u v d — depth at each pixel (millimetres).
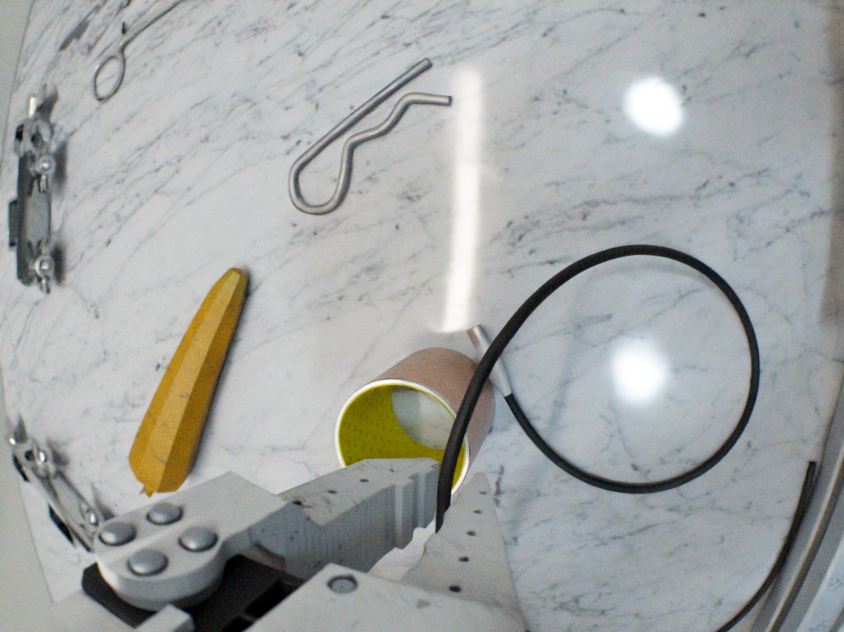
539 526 202
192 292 235
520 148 187
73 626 53
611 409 189
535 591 206
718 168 167
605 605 197
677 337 179
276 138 213
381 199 204
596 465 192
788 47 150
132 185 240
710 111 165
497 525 102
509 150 188
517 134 186
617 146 177
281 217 217
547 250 189
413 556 219
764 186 162
